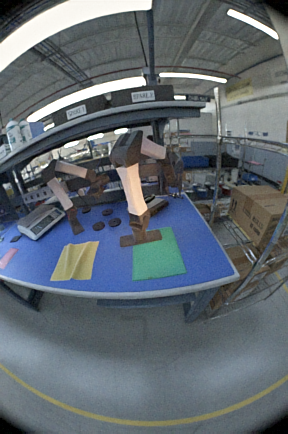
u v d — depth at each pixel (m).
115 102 0.409
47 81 2.179
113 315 1.029
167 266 0.454
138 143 0.374
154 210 0.766
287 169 0.642
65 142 1.095
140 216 0.503
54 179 0.568
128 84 0.890
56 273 0.471
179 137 1.136
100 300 0.459
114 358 0.669
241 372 0.356
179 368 0.551
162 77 3.751
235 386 0.272
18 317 0.860
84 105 0.402
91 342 0.786
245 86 1.957
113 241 0.620
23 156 0.477
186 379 0.457
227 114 3.445
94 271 0.475
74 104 0.391
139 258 0.506
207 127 4.831
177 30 0.991
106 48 1.574
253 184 3.241
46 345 0.677
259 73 1.226
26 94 2.223
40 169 13.807
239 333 0.653
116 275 0.452
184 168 1.430
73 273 0.451
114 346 0.765
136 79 0.827
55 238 0.698
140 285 0.407
